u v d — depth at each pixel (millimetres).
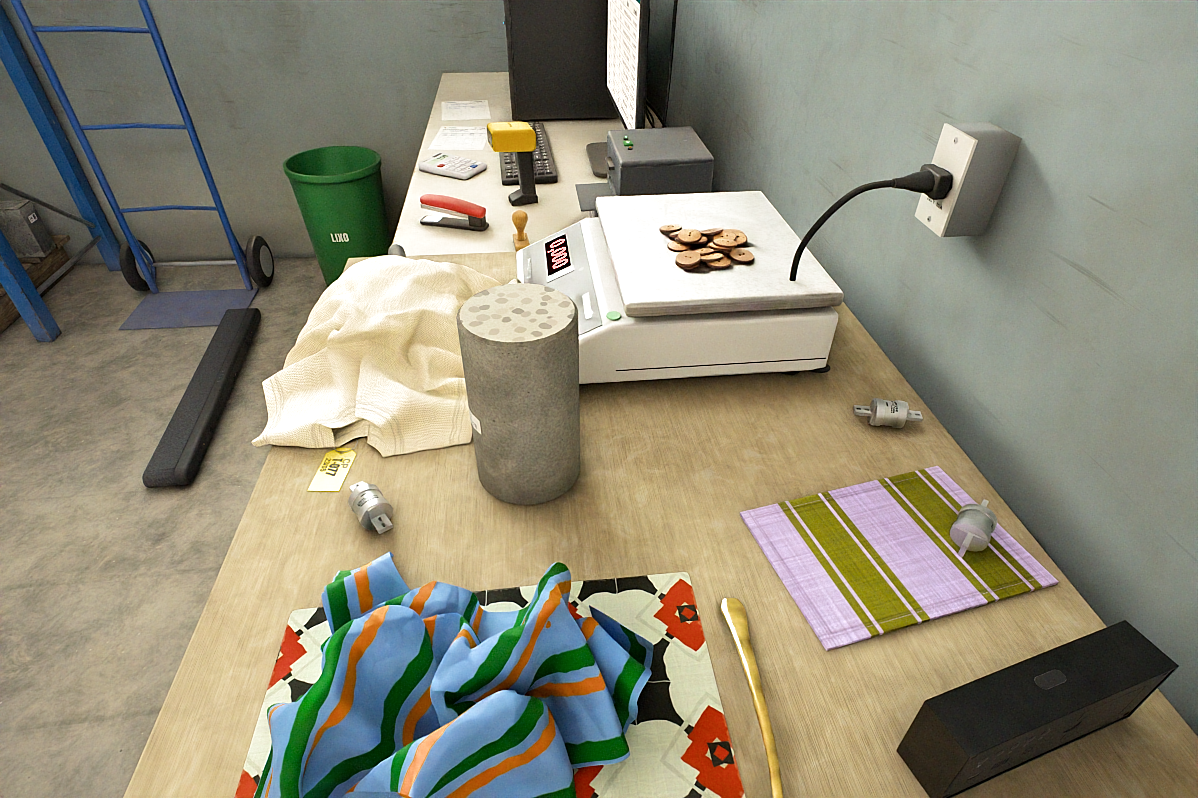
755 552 580
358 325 752
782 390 763
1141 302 516
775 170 1226
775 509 615
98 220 2710
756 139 1315
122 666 1444
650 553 578
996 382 677
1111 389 546
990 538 566
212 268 2870
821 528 597
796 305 709
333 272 2611
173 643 1485
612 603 537
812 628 522
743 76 1371
